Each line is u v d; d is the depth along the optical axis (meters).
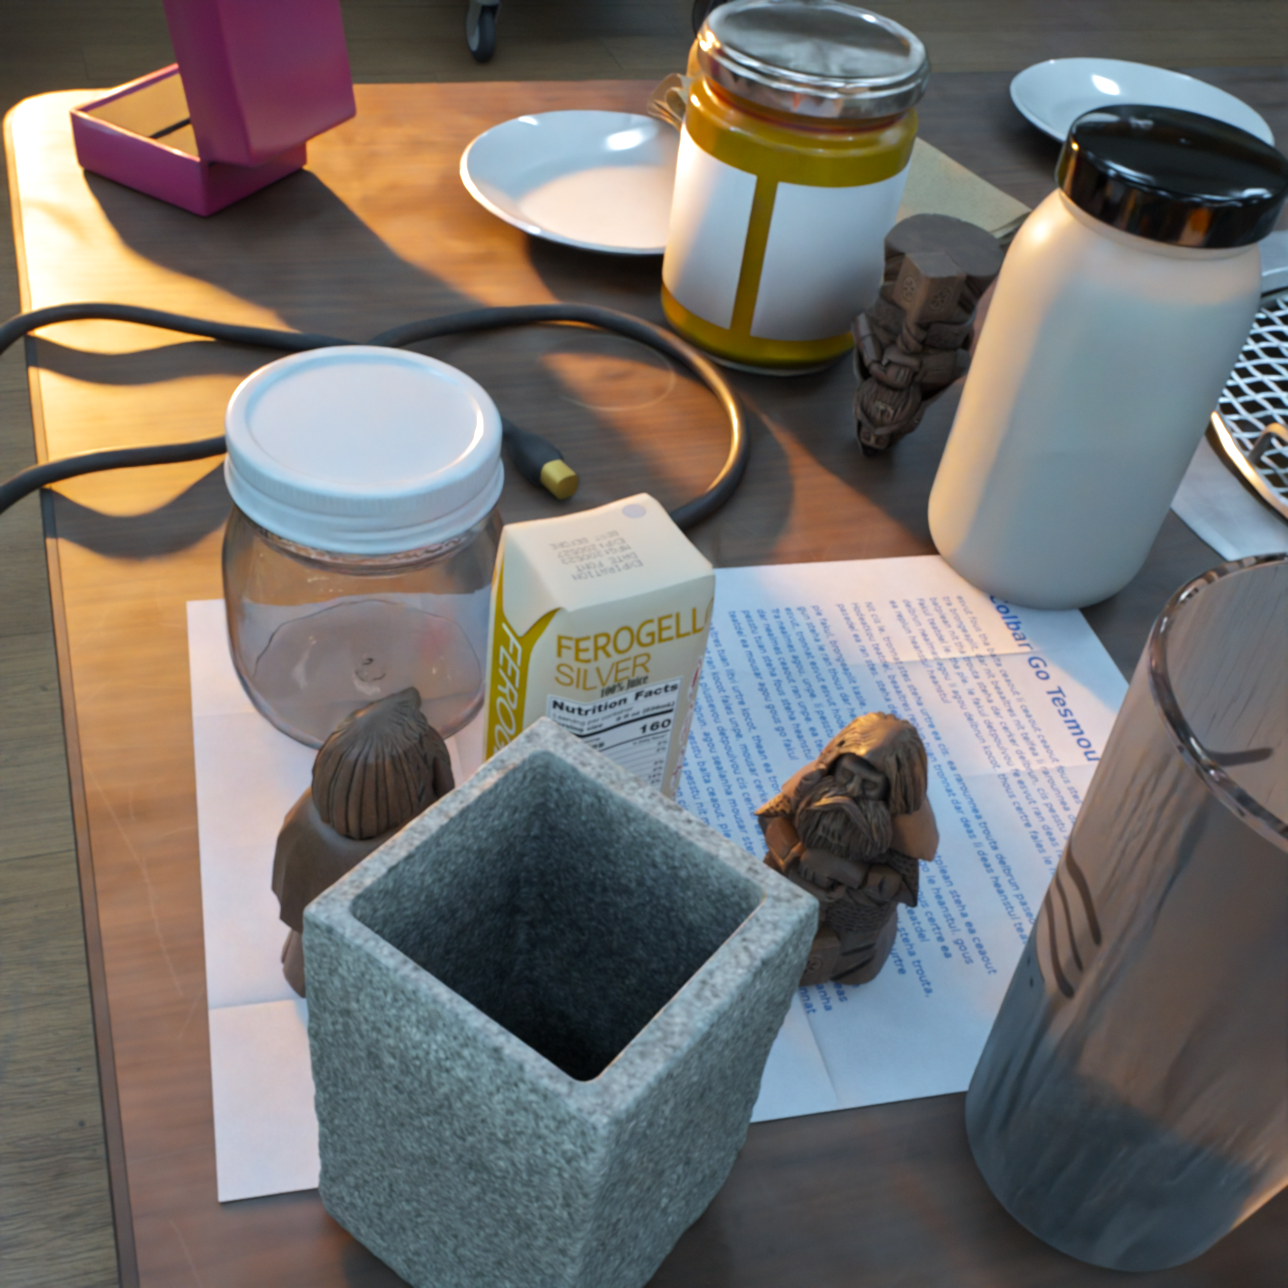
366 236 0.638
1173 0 3.199
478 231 0.651
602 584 0.324
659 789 0.371
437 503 0.366
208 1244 0.323
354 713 0.329
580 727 0.339
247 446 0.366
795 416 0.575
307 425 0.375
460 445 0.377
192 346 0.565
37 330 0.562
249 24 0.576
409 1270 0.314
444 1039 0.239
